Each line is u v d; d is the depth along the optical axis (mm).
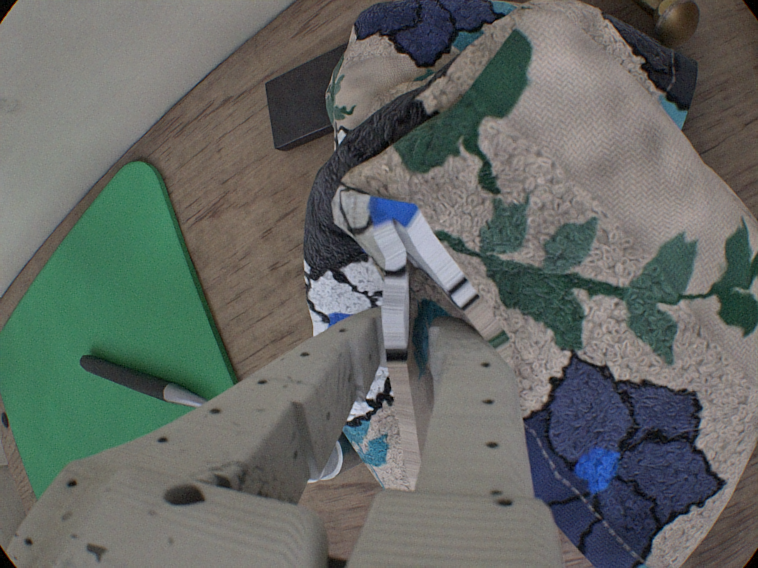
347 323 112
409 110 116
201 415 87
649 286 102
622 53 151
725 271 94
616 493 119
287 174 241
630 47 150
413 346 117
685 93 148
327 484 237
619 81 92
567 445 123
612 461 120
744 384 101
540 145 95
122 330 298
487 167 99
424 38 185
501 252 112
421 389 117
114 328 302
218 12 228
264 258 249
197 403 258
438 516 53
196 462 75
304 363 99
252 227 252
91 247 312
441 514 53
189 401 260
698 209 94
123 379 284
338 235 139
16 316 374
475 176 101
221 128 260
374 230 95
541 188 100
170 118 279
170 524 50
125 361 298
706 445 110
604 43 152
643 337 107
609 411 118
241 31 248
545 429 124
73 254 323
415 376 114
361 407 180
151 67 245
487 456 75
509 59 90
